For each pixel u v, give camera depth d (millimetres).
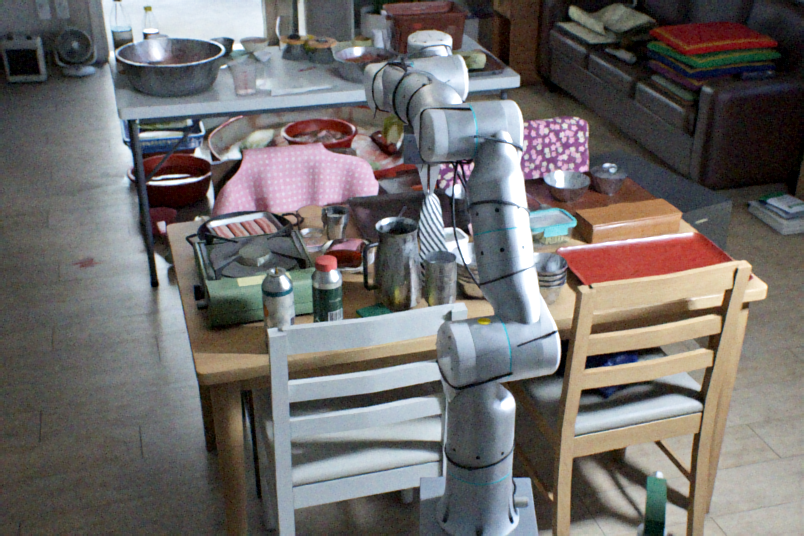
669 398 2618
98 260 4324
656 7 5962
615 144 5594
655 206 2884
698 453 2682
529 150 3196
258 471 2936
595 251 2740
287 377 2176
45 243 4463
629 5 6070
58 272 4227
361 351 2316
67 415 3350
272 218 2864
